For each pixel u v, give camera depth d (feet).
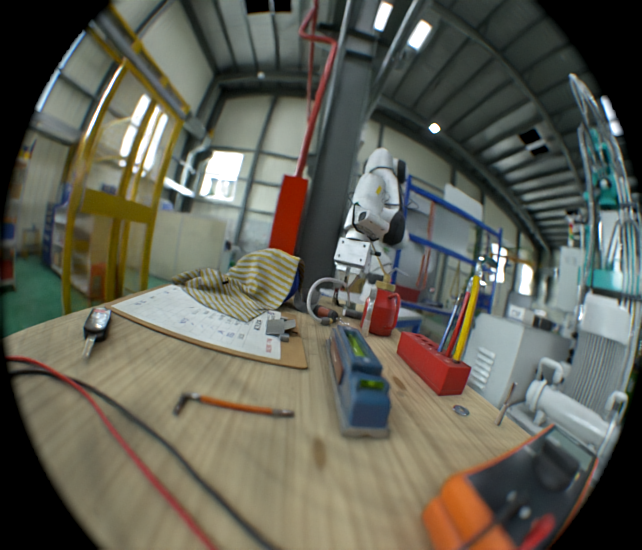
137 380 0.370
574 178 11.396
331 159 7.322
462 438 0.461
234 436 0.372
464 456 0.381
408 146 28.433
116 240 4.195
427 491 0.289
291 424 0.473
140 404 0.309
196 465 0.256
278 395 0.582
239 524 0.180
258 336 0.950
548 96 6.766
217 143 25.529
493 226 31.305
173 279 1.436
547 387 1.168
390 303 1.530
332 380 0.736
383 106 23.325
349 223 1.652
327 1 10.242
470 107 17.563
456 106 18.875
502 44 6.366
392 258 29.352
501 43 6.351
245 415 0.453
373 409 0.486
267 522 0.201
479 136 21.173
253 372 0.664
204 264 11.295
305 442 0.422
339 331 0.879
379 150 2.398
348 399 0.524
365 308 1.614
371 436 0.471
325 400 0.618
